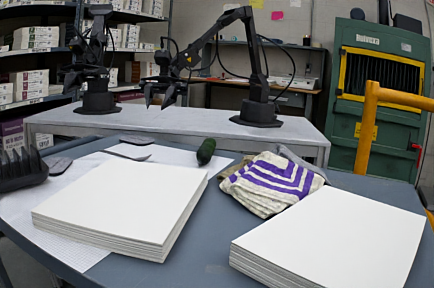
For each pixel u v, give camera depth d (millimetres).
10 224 400
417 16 2546
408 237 380
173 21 3813
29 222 421
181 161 770
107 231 382
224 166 756
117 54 3085
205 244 430
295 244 373
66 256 360
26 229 400
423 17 2505
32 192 523
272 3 3251
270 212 510
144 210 449
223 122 1174
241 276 364
